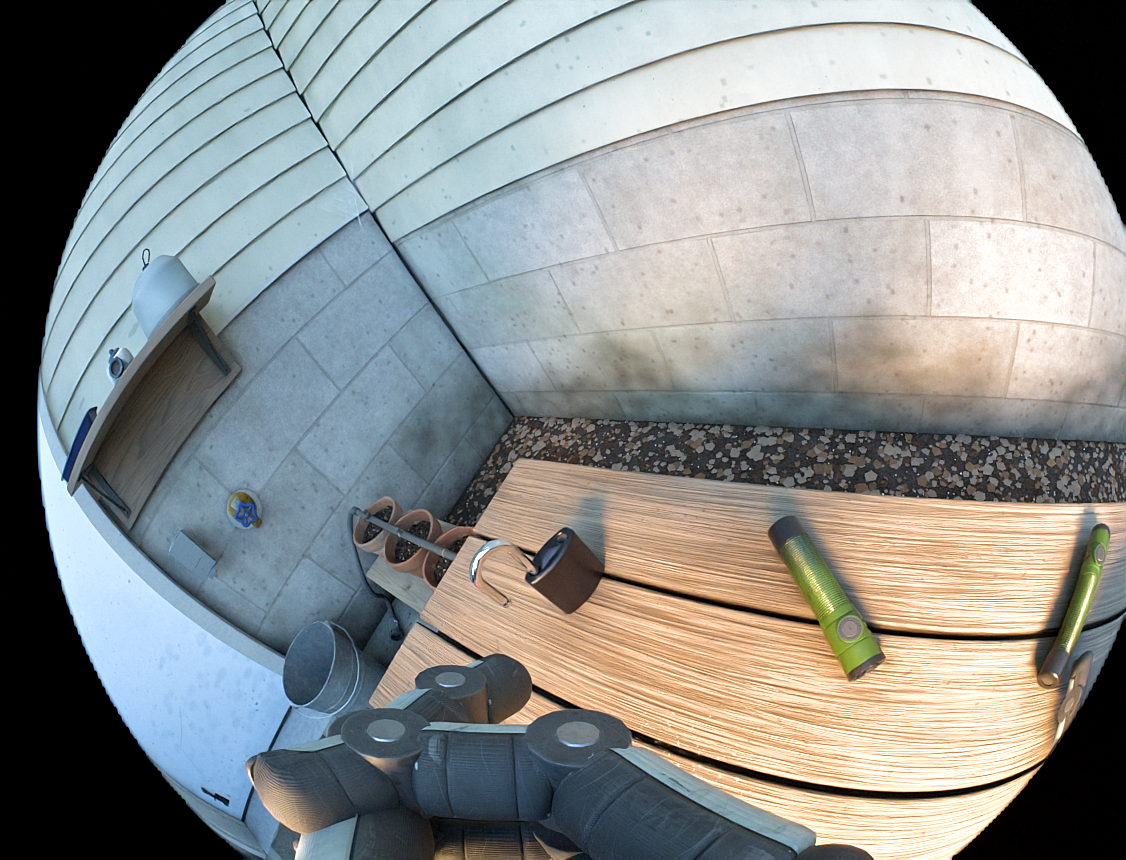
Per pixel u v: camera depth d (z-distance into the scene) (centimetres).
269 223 82.5
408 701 10.4
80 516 44.7
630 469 117.5
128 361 47.3
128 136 30.6
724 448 108.7
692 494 35.5
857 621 20.2
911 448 83.2
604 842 5.0
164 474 65.2
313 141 87.1
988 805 7.4
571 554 30.1
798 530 26.1
